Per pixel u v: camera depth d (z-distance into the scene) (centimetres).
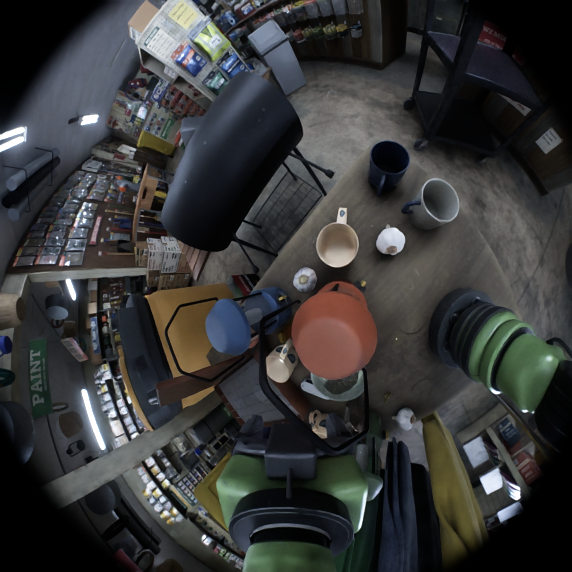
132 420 133.8
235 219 55.2
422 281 23.5
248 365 43.7
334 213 32.2
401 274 25.9
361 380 25.8
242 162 38.0
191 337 70.8
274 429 7.1
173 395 26.4
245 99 25.1
